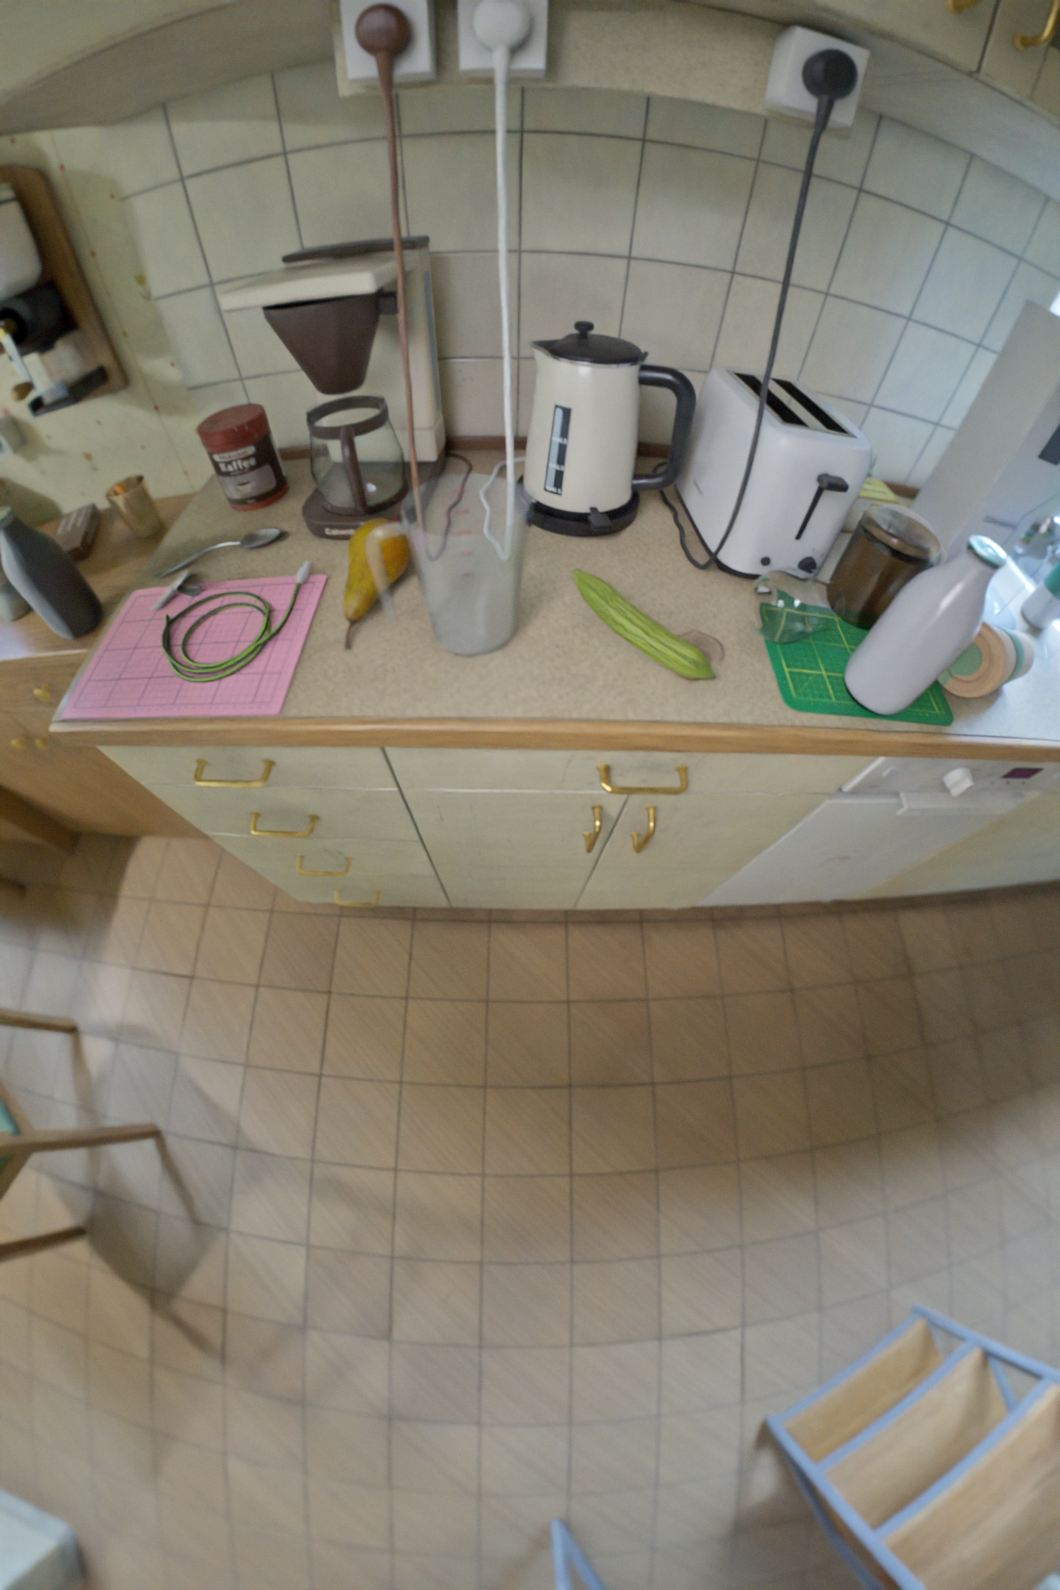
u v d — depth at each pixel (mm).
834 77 162
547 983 1172
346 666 500
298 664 502
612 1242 871
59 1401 525
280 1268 813
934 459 686
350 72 191
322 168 387
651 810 649
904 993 1131
